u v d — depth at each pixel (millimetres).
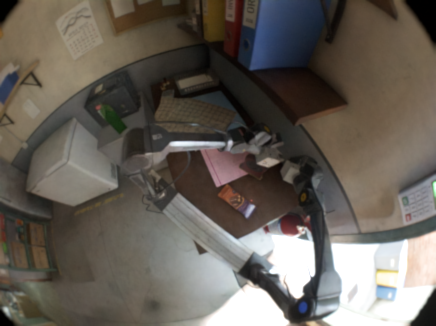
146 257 1127
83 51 519
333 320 334
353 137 294
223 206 645
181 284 1020
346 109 284
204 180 702
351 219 353
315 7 129
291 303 163
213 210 638
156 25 653
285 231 643
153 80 1089
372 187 252
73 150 809
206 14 319
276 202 643
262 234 1218
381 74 115
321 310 97
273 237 1197
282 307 185
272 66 313
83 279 896
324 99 265
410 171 99
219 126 816
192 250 1172
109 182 1261
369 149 244
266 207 635
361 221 302
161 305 899
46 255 800
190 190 681
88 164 983
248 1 158
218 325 799
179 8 579
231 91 1010
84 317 560
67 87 658
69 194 1035
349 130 301
